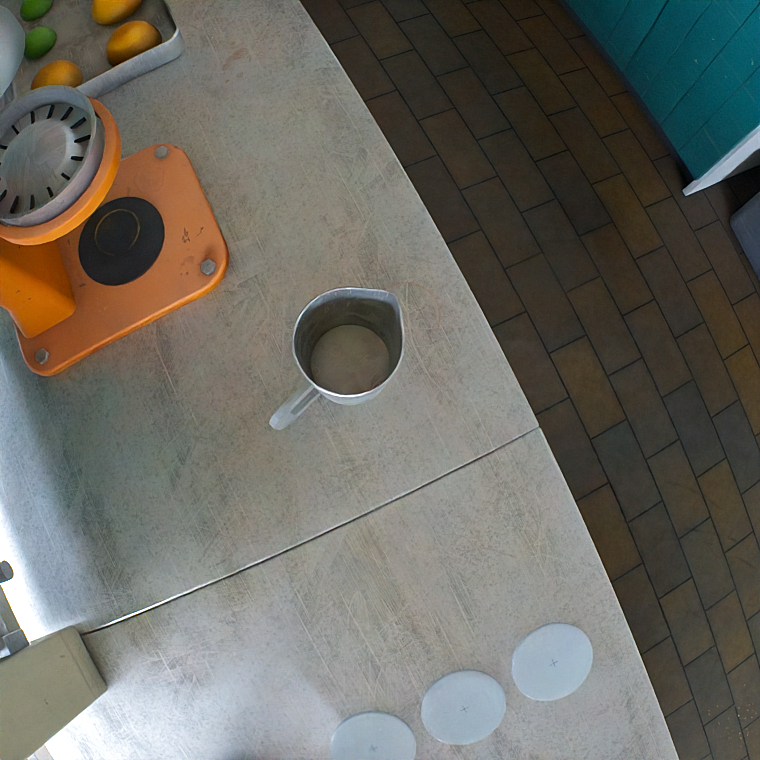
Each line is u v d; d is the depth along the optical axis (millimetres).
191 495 569
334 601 559
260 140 618
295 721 541
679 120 1428
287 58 633
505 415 585
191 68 631
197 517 566
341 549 566
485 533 570
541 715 546
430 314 597
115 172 410
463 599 562
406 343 592
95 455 571
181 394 581
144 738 533
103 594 553
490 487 576
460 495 575
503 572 566
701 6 1091
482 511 573
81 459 571
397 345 514
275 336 591
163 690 542
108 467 570
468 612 560
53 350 568
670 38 1267
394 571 564
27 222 386
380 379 583
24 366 581
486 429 583
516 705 547
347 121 623
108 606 552
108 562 558
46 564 555
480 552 568
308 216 607
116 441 574
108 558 558
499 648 555
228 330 590
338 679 549
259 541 565
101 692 520
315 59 634
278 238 604
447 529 570
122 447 573
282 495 571
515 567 566
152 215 586
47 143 381
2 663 396
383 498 573
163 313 581
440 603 561
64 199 383
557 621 560
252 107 624
